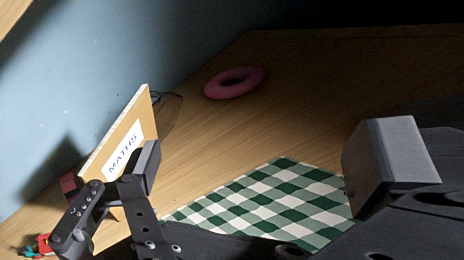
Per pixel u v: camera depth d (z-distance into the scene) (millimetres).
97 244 450
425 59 344
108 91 469
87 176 304
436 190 76
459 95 311
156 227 93
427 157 83
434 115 316
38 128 470
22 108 424
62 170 597
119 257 97
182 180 416
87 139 546
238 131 406
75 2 342
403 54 356
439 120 313
